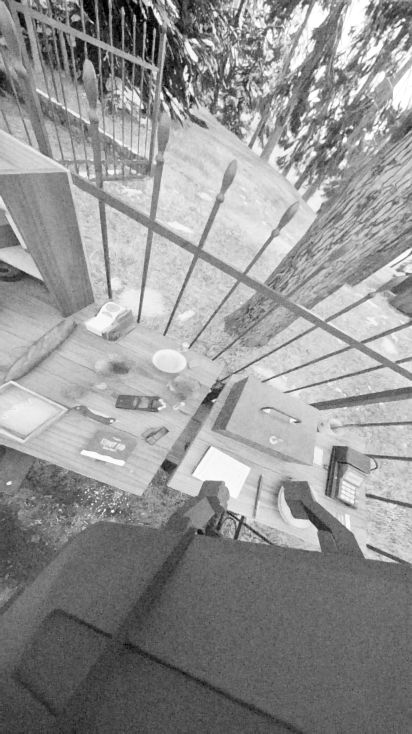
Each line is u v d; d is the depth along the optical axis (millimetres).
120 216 2396
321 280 1289
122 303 1774
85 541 101
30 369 500
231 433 490
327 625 50
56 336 552
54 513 984
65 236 432
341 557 64
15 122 2616
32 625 69
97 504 1060
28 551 896
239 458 546
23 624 70
